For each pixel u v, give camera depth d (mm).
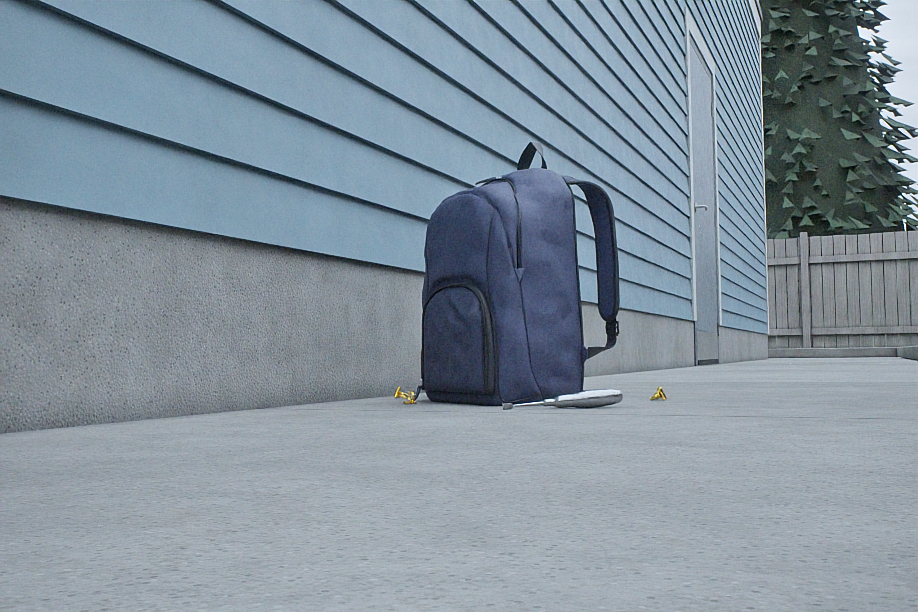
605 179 3613
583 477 627
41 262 1111
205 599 321
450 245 1602
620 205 3856
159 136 1291
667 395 1811
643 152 4293
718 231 6509
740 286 7808
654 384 2448
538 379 1504
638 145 4203
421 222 2090
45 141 1116
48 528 458
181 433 1029
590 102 3447
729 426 1040
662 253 4666
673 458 733
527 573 354
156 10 1301
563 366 1530
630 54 4121
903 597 312
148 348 1275
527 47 2788
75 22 1171
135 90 1258
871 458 715
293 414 1348
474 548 401
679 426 1049
